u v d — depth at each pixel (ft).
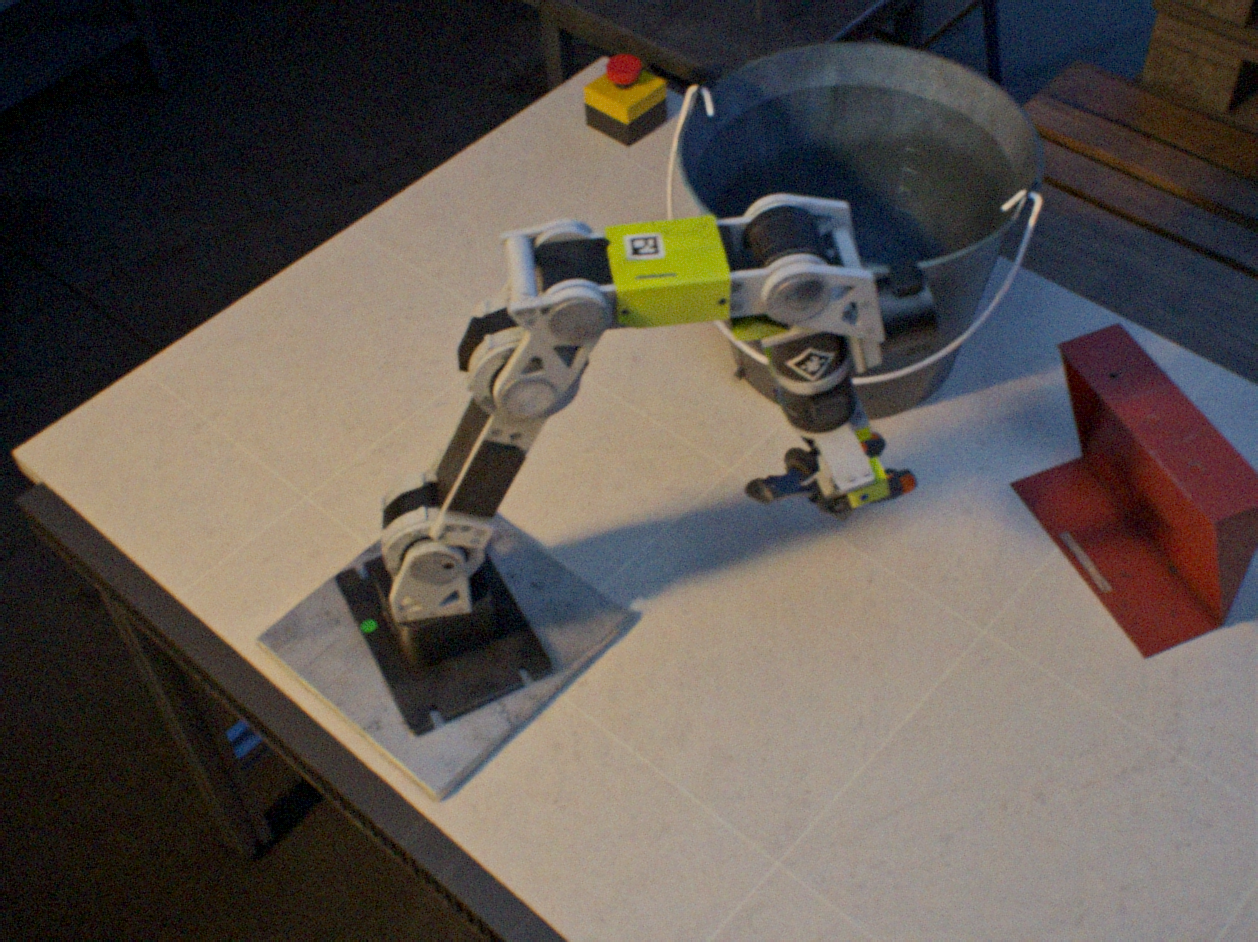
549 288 3.316
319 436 4.830
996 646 4.231
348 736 4.111
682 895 3.783
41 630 7.644
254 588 4.446
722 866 3.830
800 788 3.965
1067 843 3.840
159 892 6.700
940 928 3.705
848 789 3.958
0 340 9.030
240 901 6.660
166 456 4.796
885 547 4.469
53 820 6.948
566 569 4.404
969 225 4.855
